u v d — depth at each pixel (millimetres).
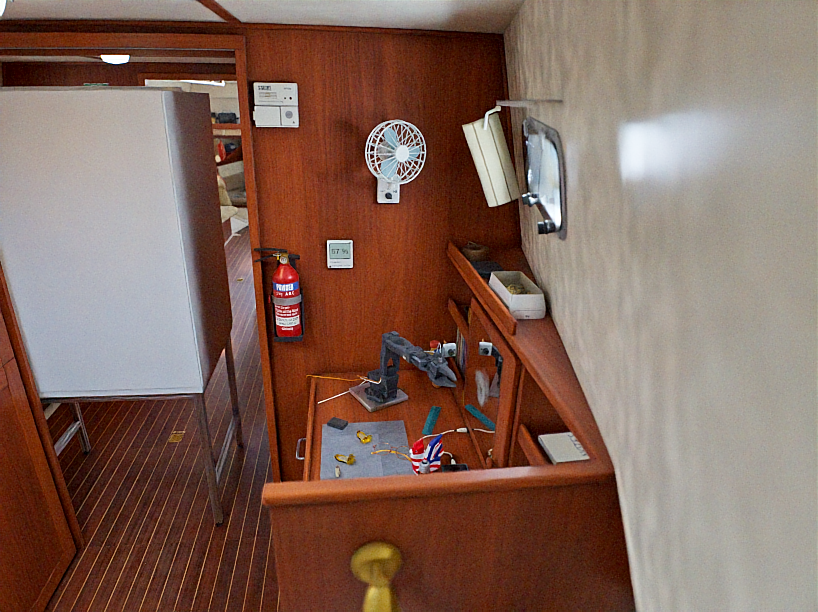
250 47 1446
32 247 1634
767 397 166
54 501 1874
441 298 1829
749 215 175
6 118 1480
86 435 2578
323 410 1657
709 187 219
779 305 154
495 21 1286
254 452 2672
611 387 689
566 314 1000
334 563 707
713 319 224
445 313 1854
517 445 1143
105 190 1598
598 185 630
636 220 432
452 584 755
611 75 517
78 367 1814
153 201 1630
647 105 349
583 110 656
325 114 1543
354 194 1648
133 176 1593
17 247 1627
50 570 1830
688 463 282
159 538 2119
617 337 627
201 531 2165
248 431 2839
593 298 738
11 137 1502
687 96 245
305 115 1537
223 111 7283
